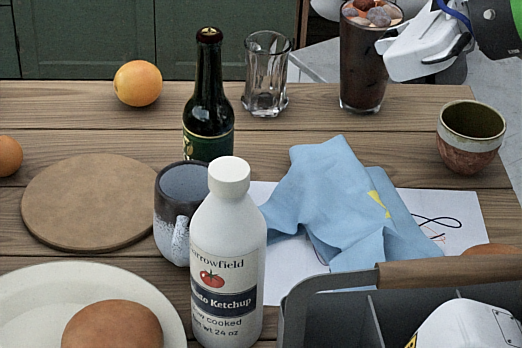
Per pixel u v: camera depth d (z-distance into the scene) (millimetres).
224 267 790
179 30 2554
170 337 859
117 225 1000
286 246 999
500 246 941
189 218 903
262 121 1195
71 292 912
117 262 967
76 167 1081
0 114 1182
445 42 938
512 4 909
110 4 2489
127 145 1139
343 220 1002
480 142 1058
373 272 675
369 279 680
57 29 2531
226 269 792
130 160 1097
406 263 676
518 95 1548
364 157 1140
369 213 1001
